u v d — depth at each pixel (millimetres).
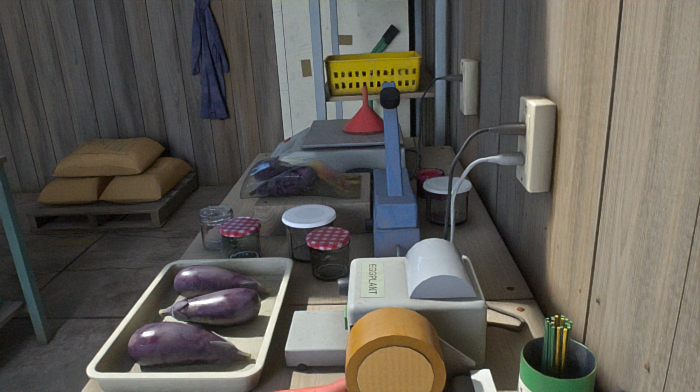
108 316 2310
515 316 734
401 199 904
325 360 650
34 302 2060
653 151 451
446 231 779
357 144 1297
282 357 682
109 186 3339
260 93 3755
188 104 3801
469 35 1301
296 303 807
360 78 1670
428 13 2206
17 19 3642
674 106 416
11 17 3638
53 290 2557
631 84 485
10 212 1937
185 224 3286
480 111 1189
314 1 1551
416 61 1643
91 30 3649
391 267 685
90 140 3504
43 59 3731
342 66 1657
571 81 632
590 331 603
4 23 3653
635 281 492
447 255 646
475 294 605
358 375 523
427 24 2279
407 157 1529
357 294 626
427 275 607
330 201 1032
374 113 1397
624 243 512
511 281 834
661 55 431
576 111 620
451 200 757
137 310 743
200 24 3516
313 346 651
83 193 3333
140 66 3721
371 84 1702
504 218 1007
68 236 3195
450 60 1621
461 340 609
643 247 475
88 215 3244
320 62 1610
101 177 3457
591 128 579
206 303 728
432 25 2081
